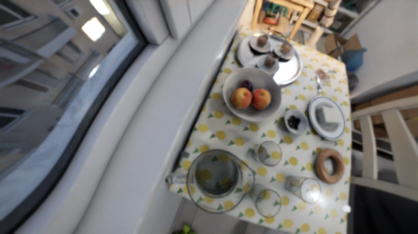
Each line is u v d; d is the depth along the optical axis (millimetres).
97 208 169
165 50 252
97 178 177
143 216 174
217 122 435
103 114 178
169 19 207
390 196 763
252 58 540
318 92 493
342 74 540
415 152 344
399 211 731
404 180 342
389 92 946
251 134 423
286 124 406
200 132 422
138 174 194
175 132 222
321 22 985
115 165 197
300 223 323
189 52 290
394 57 864
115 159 200
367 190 777
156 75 255
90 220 161
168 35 244
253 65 525
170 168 389
